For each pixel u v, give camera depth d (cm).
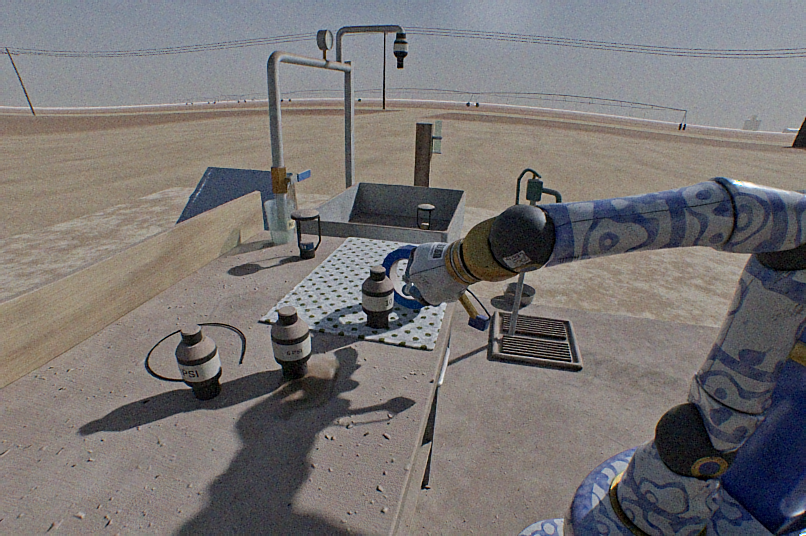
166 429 45.4
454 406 176.9
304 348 53.8
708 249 392.5
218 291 79.6
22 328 51.3
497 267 44.0
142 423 45.9
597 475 67.7
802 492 55.1
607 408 174.9
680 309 265.6
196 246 87.4
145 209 464.6
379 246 104.4
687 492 50.9
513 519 125.2
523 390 187.3
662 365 204.8
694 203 36.6
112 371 54.5
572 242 39.2
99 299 63.3
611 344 223.9
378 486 40.4
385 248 103.3
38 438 42.4
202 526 34.6
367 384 55.8
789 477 55.4
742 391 44.3
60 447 41.5
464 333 232.5
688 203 36.7
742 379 43.9
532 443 156.7
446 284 50.3
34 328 52.9
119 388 51.3
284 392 53.2
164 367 56.3
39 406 47.0
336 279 85.6
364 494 39.4
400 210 181.5
